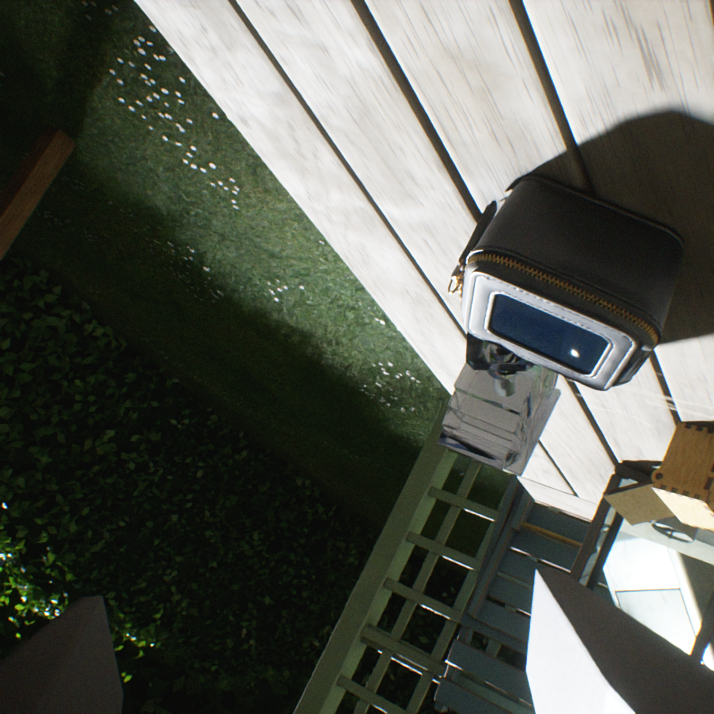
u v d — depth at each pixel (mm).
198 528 6910
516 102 413
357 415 4708
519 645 2032
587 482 909
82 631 59
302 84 485
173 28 498
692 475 629
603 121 394
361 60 439
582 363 488
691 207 420
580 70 372
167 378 6316
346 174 557
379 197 561
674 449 647
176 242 3496
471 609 2067
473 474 2391
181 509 6762
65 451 5642
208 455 6903
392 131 484
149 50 2201
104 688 64
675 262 439
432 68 420
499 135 442
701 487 621
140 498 6283
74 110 2796
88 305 5487
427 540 2355
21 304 5118
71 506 5835
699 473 627
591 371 492
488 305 474
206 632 7323
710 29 322
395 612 8731
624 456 786
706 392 590
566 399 724
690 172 397
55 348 5359
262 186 2630
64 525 5836
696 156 386
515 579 2208
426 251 600
